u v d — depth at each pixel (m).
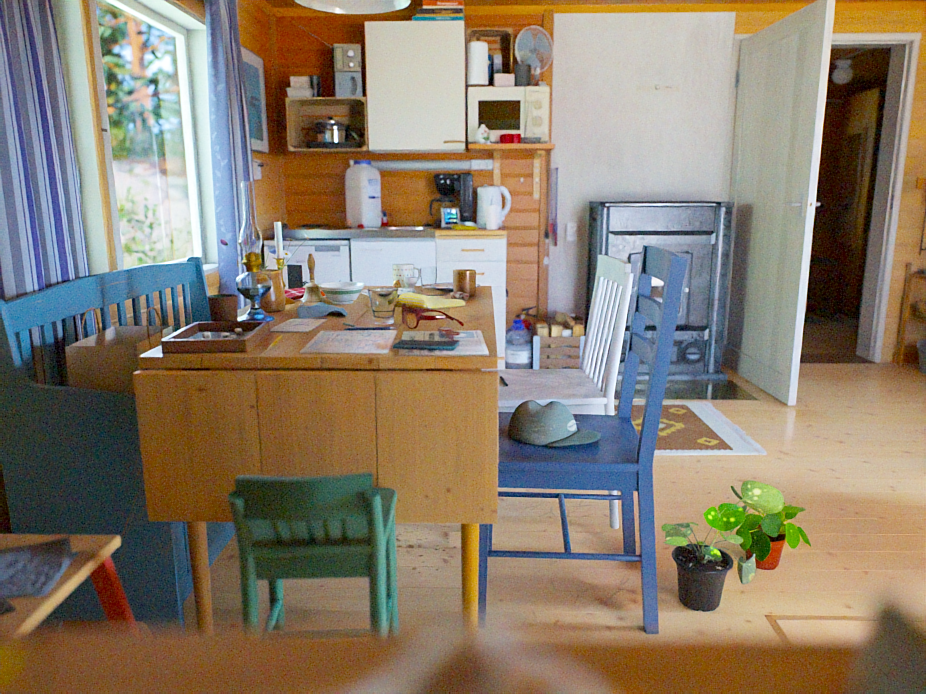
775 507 1.945
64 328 1.935
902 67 4.437
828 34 3.378
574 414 2.123
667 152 4.517
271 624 1.513
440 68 4.137
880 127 6.763
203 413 1.589
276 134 4.517
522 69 4.116
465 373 1.561
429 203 4.617
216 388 1.576
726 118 4.466
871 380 4.311
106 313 2.137
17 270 1.836
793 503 2.593
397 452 1.598
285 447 1.602
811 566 2.153
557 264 4.683
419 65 4.136
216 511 1.639
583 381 2.500
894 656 0.268
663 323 1.652
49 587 1.202
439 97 4.171
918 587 2.036
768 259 4.007
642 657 0.325
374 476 1.612
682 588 1.938
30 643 0.337
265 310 2.179
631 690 0.304
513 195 4.594
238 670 0.317
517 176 4.580
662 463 2.985
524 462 1.744
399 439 1.592
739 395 3.989
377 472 1.611
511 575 2.107
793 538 2.020
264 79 4.292
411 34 4.101
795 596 1.992
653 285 4.635
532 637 0.340
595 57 4.407
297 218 4.656
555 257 4.675
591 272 4.534
